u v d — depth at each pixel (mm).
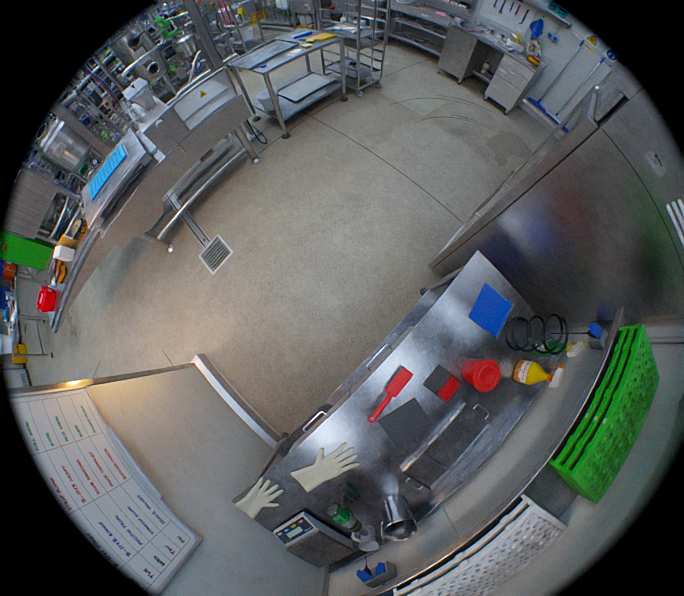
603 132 254
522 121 2174
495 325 897
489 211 847
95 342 1766
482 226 955
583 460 271
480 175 2006
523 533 272
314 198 1955
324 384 1750
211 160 2045
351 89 2184
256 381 1749
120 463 496
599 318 663
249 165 2019
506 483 616
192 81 1892
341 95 2164
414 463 834
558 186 497
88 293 1849
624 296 487
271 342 1792
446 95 2192
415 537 685
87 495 250
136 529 317
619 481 231
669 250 239
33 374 1620
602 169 328
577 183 431
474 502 655
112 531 225
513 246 882
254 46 2274
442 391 866
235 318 1816
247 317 1818
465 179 1995
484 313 915
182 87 2016
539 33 975
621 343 360
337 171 1995
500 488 619
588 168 366
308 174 1992
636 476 187
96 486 315
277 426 1699
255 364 1768
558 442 365
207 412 1302
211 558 447
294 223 1923
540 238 717
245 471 1113
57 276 917
